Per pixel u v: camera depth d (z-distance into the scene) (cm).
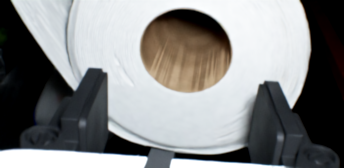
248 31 18.8
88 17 19.6
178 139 22.7
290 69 19.6
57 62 21.6
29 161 7.9
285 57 19.3
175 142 22.8
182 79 22.0
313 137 162.5
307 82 150.2
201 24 28.9
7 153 8.1
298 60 19.3
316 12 84.9
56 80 44.6
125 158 8.2
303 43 19.0
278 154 12.1
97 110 13.6
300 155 11.2
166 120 22.0
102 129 14.9
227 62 20.6
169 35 25.5
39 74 55.3
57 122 12.8
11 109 59.2
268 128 13.1
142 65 20.4
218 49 23.8
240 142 22.5
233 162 174.5
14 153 8.1
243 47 19.2
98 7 19.2
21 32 46.0
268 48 19.1
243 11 18.3
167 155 8.2
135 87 21.1
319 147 11.6
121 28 19.5
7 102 58.6
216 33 26.4
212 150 23.3
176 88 21.1
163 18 25.8
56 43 22.2
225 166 8.1
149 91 21.2
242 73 19.9
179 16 28.8
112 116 22.4
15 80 56.4
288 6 18.0
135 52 20.1
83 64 21.0
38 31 21.0
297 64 19.4
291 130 11.8
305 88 151.6
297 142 11.7
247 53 19.3
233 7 18.3
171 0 18.5
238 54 19.4
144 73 20.6
